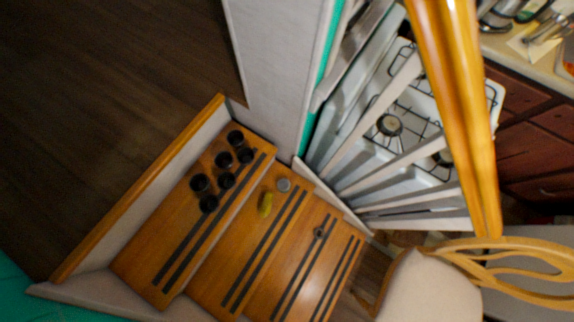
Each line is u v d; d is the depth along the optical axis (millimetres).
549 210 1506
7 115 651
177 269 691
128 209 627
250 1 349
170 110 683
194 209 760
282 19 343
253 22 386
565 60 1111
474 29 234
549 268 1044
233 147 850
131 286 668
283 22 347
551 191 1347
